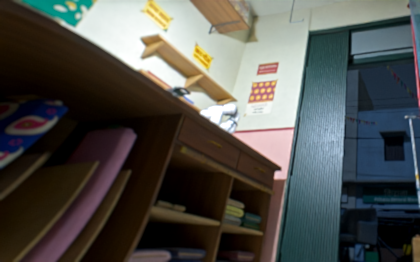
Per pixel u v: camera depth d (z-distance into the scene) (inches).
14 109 40.20
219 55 115.80
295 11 136.98
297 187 93.73
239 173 74.61
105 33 73.92
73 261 42.66
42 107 40.02
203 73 96.61
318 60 118.99
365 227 138.40
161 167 53.40
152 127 59.30
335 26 125.07
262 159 82.70
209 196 70.68
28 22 38.25
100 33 72.85
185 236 67.07
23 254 39.37
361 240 133.90
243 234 84.03
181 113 59.02
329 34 124.83
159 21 89.71
